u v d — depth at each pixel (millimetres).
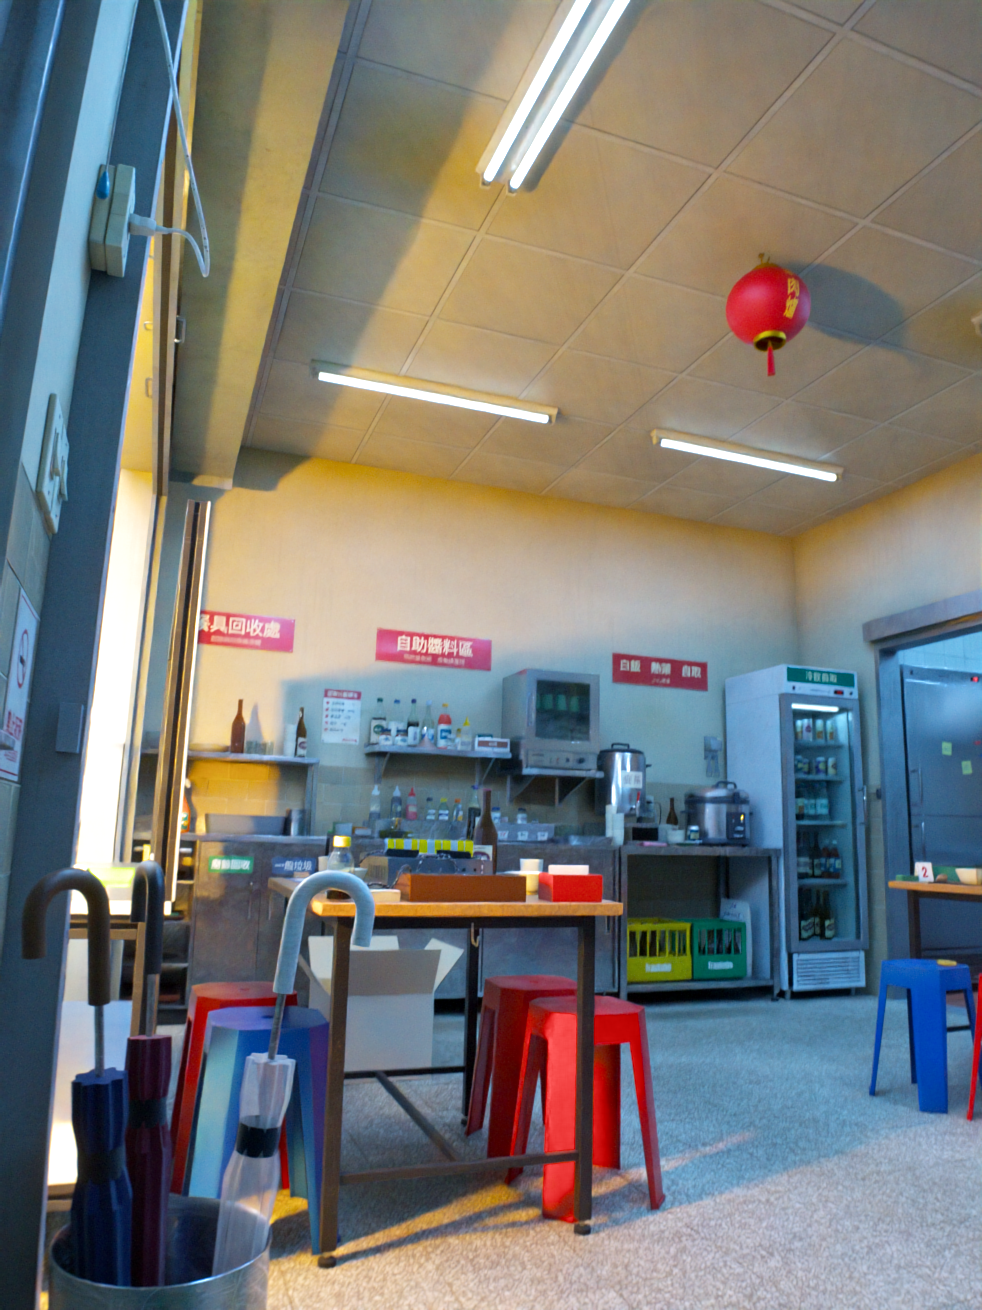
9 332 889
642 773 5241
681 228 3156
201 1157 1846
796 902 5080
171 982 4463
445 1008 4615
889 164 2794
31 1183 1004
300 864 4243
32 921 791
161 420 3403
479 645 5377
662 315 3703
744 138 2719
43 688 1105
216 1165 1826
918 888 3391
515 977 2747
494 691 5365
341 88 2571
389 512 5334
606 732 5575
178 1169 2139
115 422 1193
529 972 4546
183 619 1845
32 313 900
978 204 2951
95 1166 823
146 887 1126
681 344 3920
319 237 3259
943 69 2417
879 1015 3160
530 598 5556
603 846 4780
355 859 4327
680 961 4923
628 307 3655
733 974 5018
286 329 3882
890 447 4863
